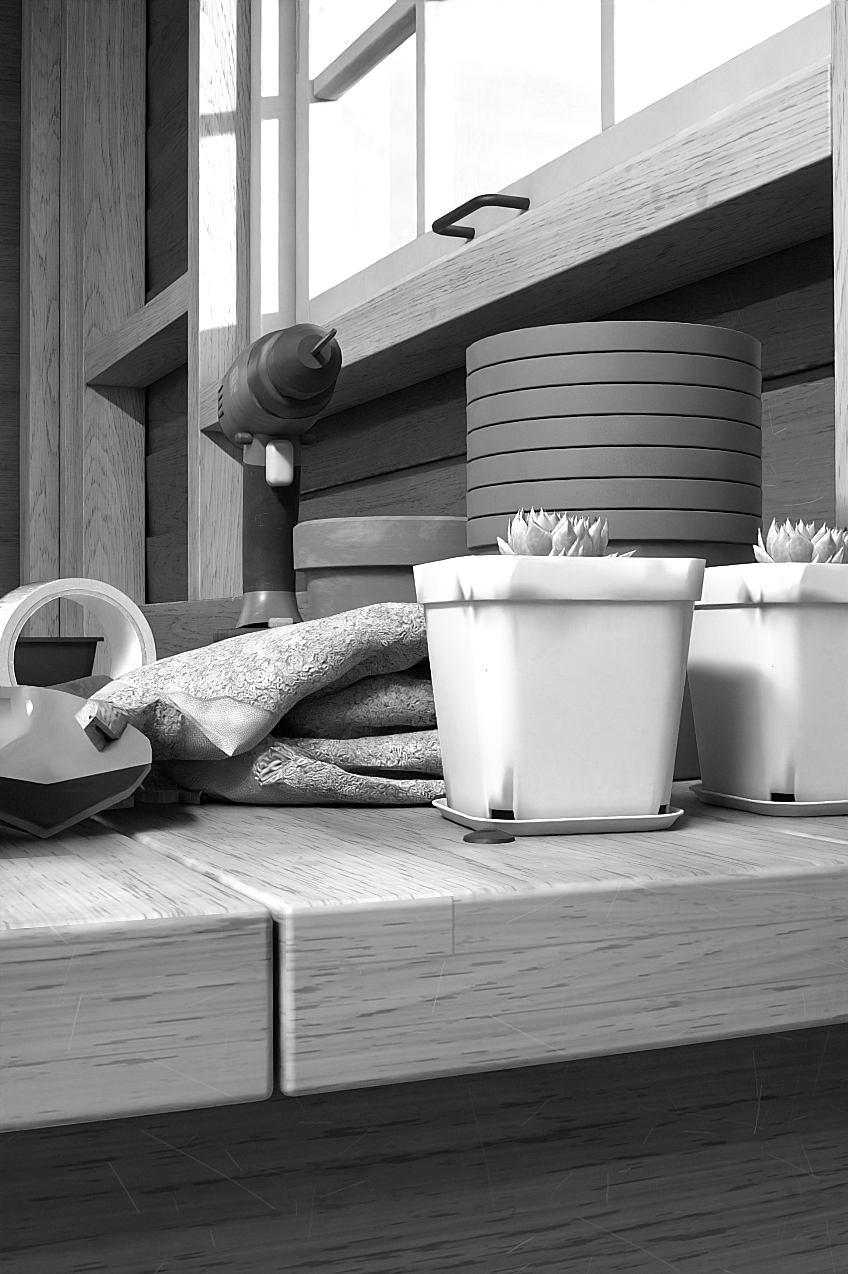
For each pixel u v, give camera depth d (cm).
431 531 79.9
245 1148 37.4
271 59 173.9
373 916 35.7
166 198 225.3
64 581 86.9
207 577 175.4
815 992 40.9
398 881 38.2
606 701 47.1
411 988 36.1
